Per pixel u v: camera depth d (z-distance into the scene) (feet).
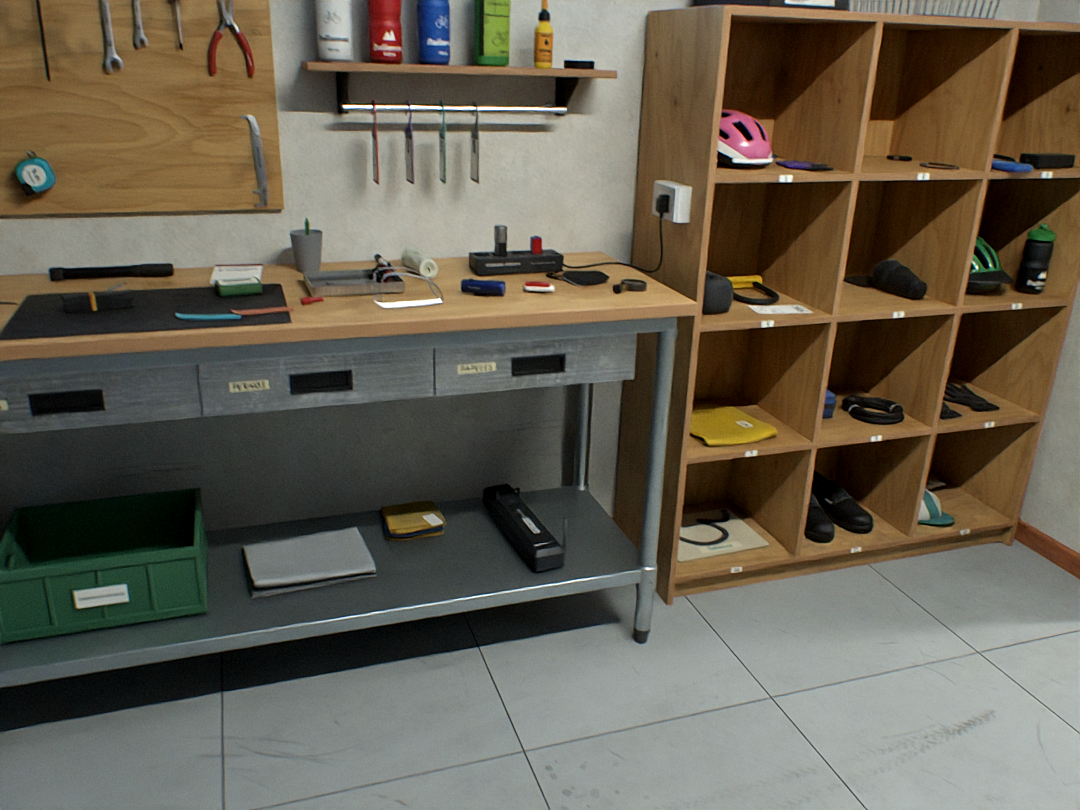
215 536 7.550
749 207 8.294
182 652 6.217
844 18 6.604
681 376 7.404
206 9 6.367
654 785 6.080
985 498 9.500
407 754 6.277
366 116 7.020
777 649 7.527
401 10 6.830
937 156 7.981
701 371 8.767
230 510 7.813
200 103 6.566
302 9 6.613
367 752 6.283
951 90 7.760
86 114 6.361
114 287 5.749
